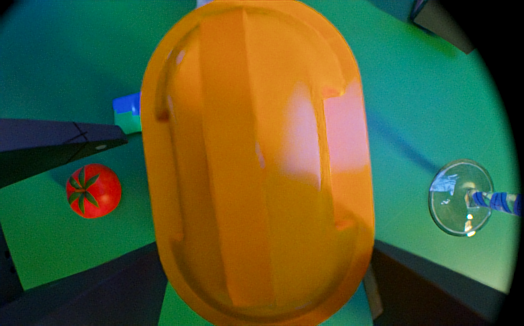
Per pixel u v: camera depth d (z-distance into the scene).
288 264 0.077
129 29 0.269
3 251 0.110
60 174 0.301
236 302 0.054
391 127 0.235
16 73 0.302
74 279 0.066
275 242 0.077
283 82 0.072
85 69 0.283
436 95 0.224
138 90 0.274
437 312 0.050
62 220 0.307
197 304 0.098
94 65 0.281
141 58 0.270
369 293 0.089
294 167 0.074
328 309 0.089
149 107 0.093
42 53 0.292
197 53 0.076
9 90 0.306
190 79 0.077
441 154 0.228
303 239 0.076
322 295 0.083
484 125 0.217
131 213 0.289
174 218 0.096
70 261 0.310
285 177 0.075
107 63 0.278
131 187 0.286
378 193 0.243
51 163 0.113
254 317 0.085
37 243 0.318
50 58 0.290
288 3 0.082
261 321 0.090
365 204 0.084
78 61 0.284
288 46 0.071
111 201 0.259
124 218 0.291
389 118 0.234
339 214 0.086
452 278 0.054
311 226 0.075
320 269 0.076
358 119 0.082
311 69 0.071
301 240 0.076
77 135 0.101
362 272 0.086
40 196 0.310
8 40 0.301
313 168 0.073
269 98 0.073
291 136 0.073
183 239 0.088
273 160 0.075
